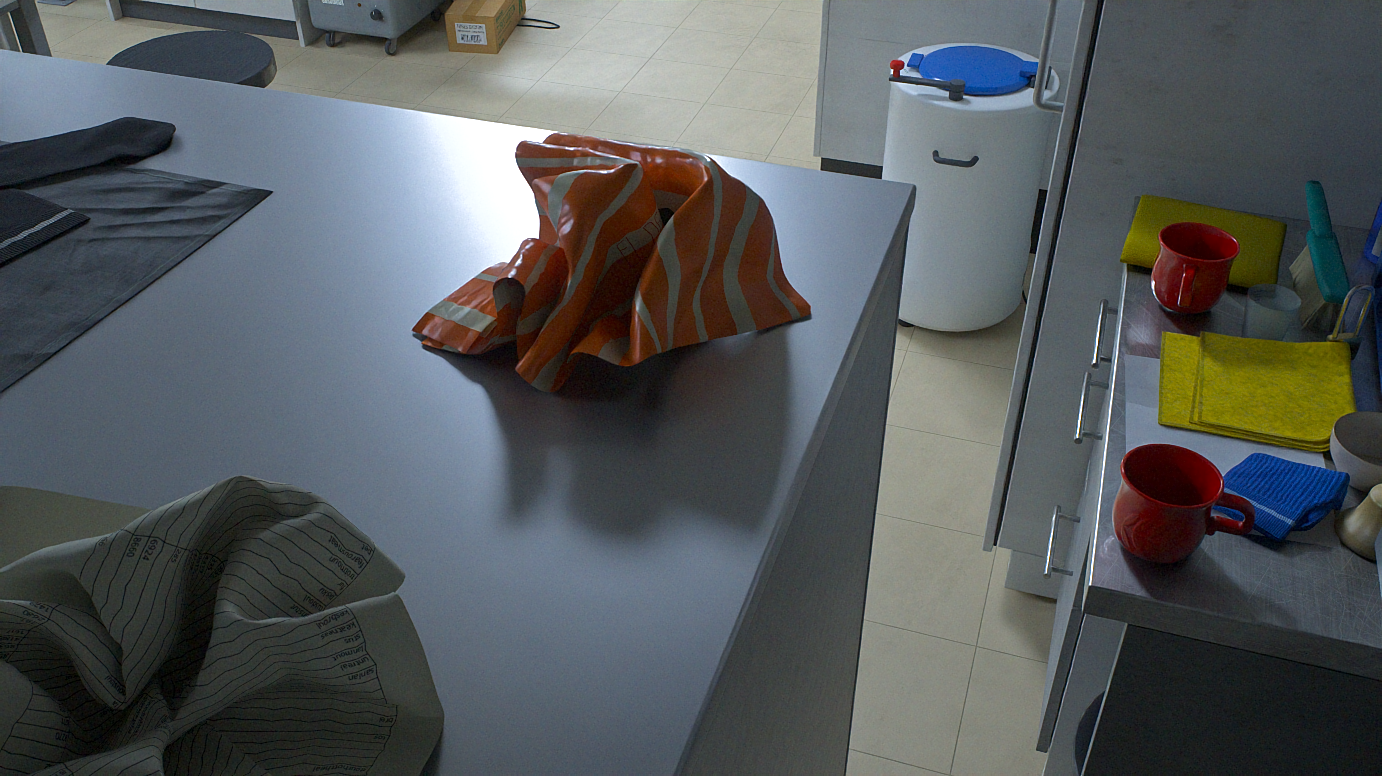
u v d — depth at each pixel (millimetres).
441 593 631
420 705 559
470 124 1048
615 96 4329
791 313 819
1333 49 1739
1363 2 1694
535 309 769
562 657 598
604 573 641
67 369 780
